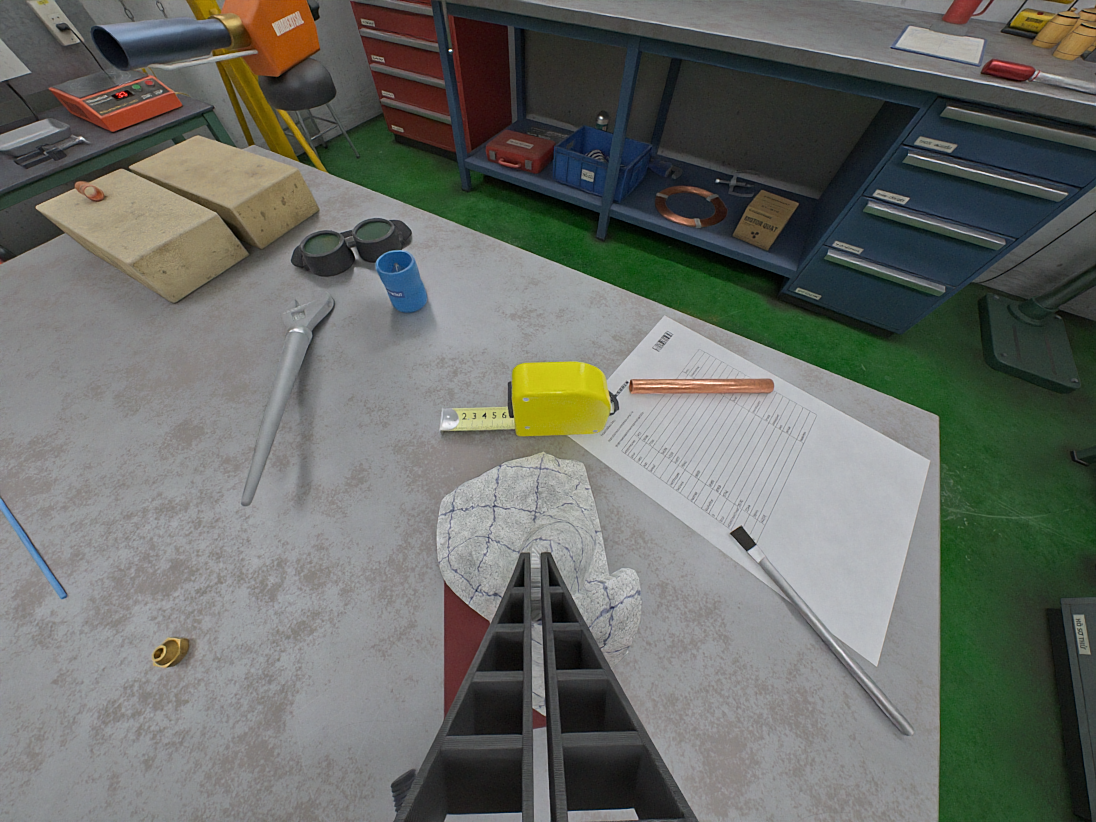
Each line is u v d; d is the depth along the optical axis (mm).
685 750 234
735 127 1811
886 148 1144
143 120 1311
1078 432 1312
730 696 248
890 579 288
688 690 250
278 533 304
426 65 1943
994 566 1067
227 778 224
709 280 1744
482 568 262
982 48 1035
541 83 2136
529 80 2159
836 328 1582
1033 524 1133
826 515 315
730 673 255
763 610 276
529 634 108
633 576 168
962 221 1142
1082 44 970
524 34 1965
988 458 1255
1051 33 1034
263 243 505
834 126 1620
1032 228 1072
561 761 78
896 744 235
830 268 1444
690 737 237
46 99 1470
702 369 400
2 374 390
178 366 398
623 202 1786
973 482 1208
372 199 578
